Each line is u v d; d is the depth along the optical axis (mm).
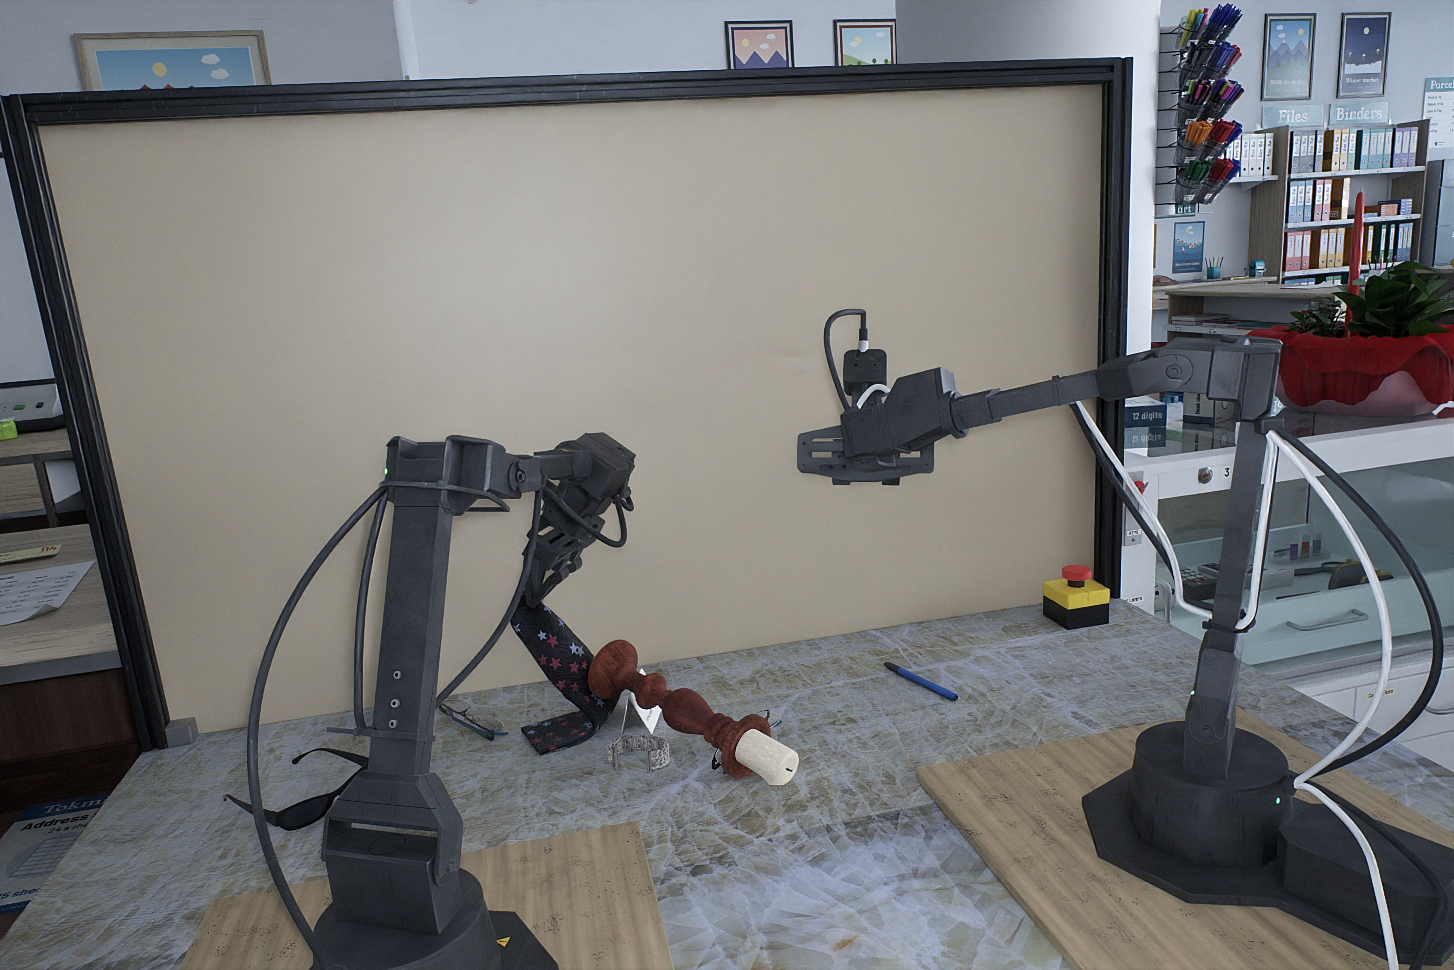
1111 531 1487
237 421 1199
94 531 1162
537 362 1265
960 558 1465
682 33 6834
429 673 733
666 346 1298
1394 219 8200
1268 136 7855
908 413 923
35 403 3680
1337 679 1887
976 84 1285
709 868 913
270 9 3874
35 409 3654
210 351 1176
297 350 1197
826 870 897
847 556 1423
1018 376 1422
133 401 1169
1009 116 1335
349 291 1196
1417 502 2206
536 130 1204
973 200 1349
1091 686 1223
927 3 3249
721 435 1341
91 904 925
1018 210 1367
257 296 1174
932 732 1137
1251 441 774
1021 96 1332
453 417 1256
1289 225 7955
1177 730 911
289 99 1117
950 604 1478
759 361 1330
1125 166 1356
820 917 835
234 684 1267
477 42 6522
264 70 3899
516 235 1225
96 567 1516
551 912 845
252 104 1103
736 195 1276
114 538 1169
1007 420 1433
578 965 779
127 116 1079
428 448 783
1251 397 763
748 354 1325
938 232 1348
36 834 1548
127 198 1122
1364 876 736
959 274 1368
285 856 982
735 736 1034
